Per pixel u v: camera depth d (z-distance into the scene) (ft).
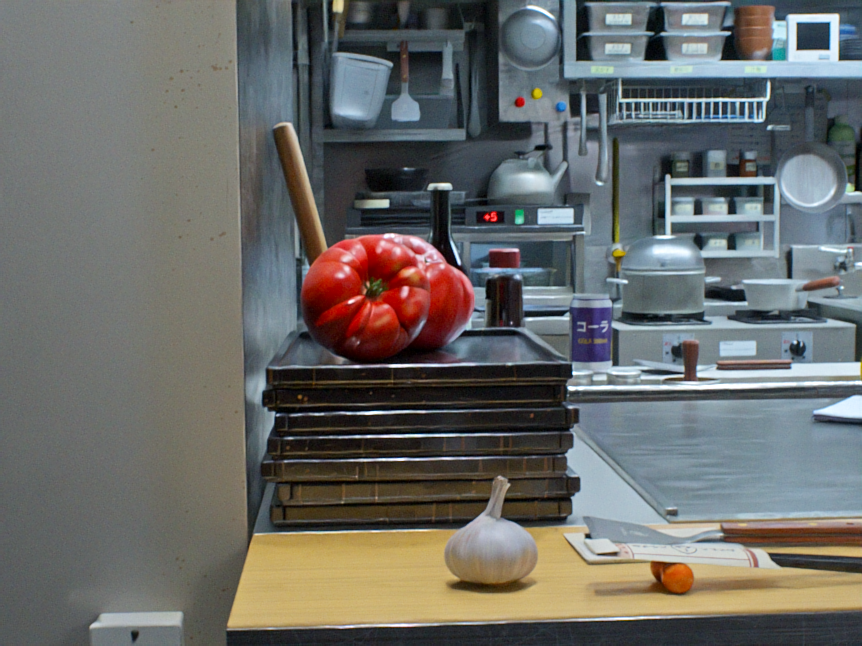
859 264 12.739
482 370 3.576
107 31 3.348
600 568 3.160
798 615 2.824
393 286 3.804
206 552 3.472
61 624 3.466
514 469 3.591
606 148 12.838
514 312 5.636
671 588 2.931
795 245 13.025
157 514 3.456
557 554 3.293
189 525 3.463
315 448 3.565
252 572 3.158
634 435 5.081
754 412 5.612
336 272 3.713
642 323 11.089
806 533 3.325
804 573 3.092
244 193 3.513
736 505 3.868
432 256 4.441
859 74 11.696
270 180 4.817
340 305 3.701
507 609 2.844
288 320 6.135
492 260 5.653
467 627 2.786
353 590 3.000
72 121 3.361
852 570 3.005
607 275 12.946
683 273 11.086
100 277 3.398
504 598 2.925
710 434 5.083
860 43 11.776
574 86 11.893
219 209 3.400
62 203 3.377
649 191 12.896
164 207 3.392
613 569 3.150
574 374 6.388
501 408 3.610
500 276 5.630
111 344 3.413
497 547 2.949
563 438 3.592
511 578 2.988
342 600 2.924
